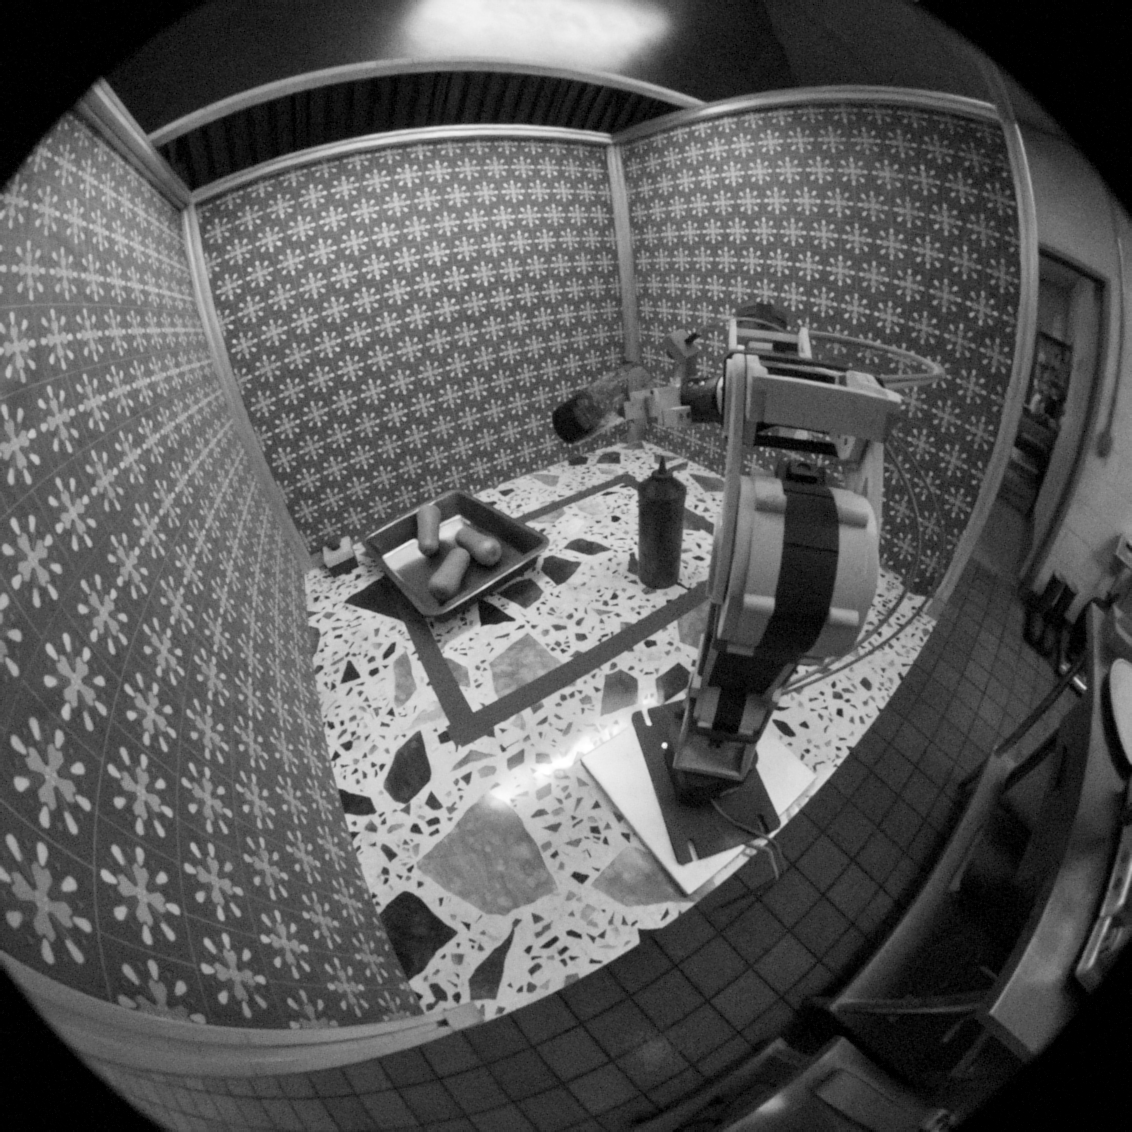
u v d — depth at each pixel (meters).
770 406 0.140
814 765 0.445
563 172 0.707
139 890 0.094
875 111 0.209
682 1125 0.327
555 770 0.502
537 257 0.824
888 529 0.665
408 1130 0.351
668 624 0.672
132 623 0.204
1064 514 1.097
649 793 0.449
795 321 0.644
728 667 0.295
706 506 0.932
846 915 0.799
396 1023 0.183
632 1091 0.504
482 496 1.086
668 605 0.705
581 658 0.641
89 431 0.174
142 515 0.256
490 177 0.650
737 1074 0.435
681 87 0.529
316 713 0.574
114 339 0.205
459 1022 0.245
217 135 0.430
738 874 1.014
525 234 0.775
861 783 1.133
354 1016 0.176
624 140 0.654
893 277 0.419
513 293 0.852
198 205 0.364
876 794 1.083
